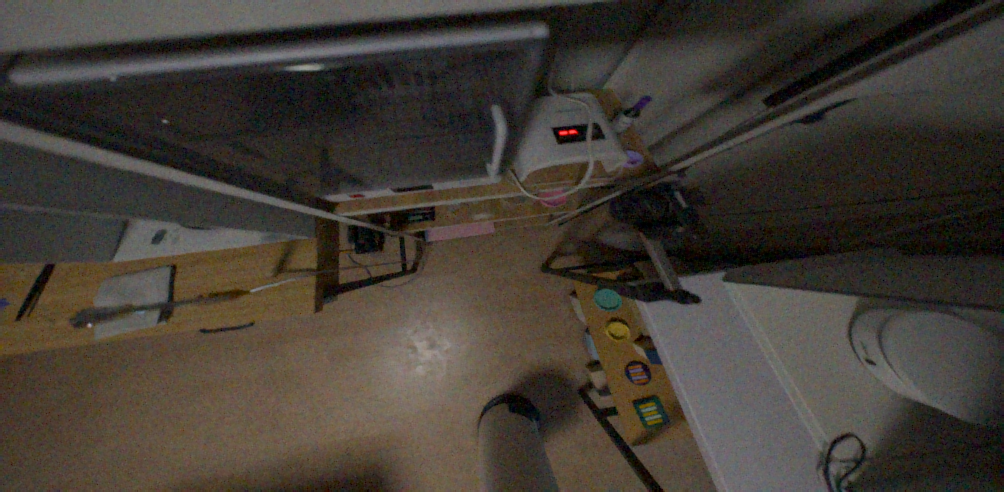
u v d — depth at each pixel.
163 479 0.848
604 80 0.514
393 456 0.867
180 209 0.243
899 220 0.431
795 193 0.566
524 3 0.102
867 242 0.477
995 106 0.341
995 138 0.345
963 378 0.310
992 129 0.346
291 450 0.876
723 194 0.725
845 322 0.374
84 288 0.409
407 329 1.023
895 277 0.302
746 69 0.538
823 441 0.323
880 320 0.351
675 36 0.421
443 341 1.005
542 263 1.125
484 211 0.780
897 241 0.443
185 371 0.972
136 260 0.426
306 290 0.405
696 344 0.370
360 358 0.984
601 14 0.362
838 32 0.459
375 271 1.117
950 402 0.301
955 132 0.372
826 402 0.336
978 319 0.365
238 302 0.399
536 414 0.903
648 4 0.356
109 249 0.421
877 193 0.454
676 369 0.358
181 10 0.089
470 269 1.117
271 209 0.355
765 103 0.341
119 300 0.390
